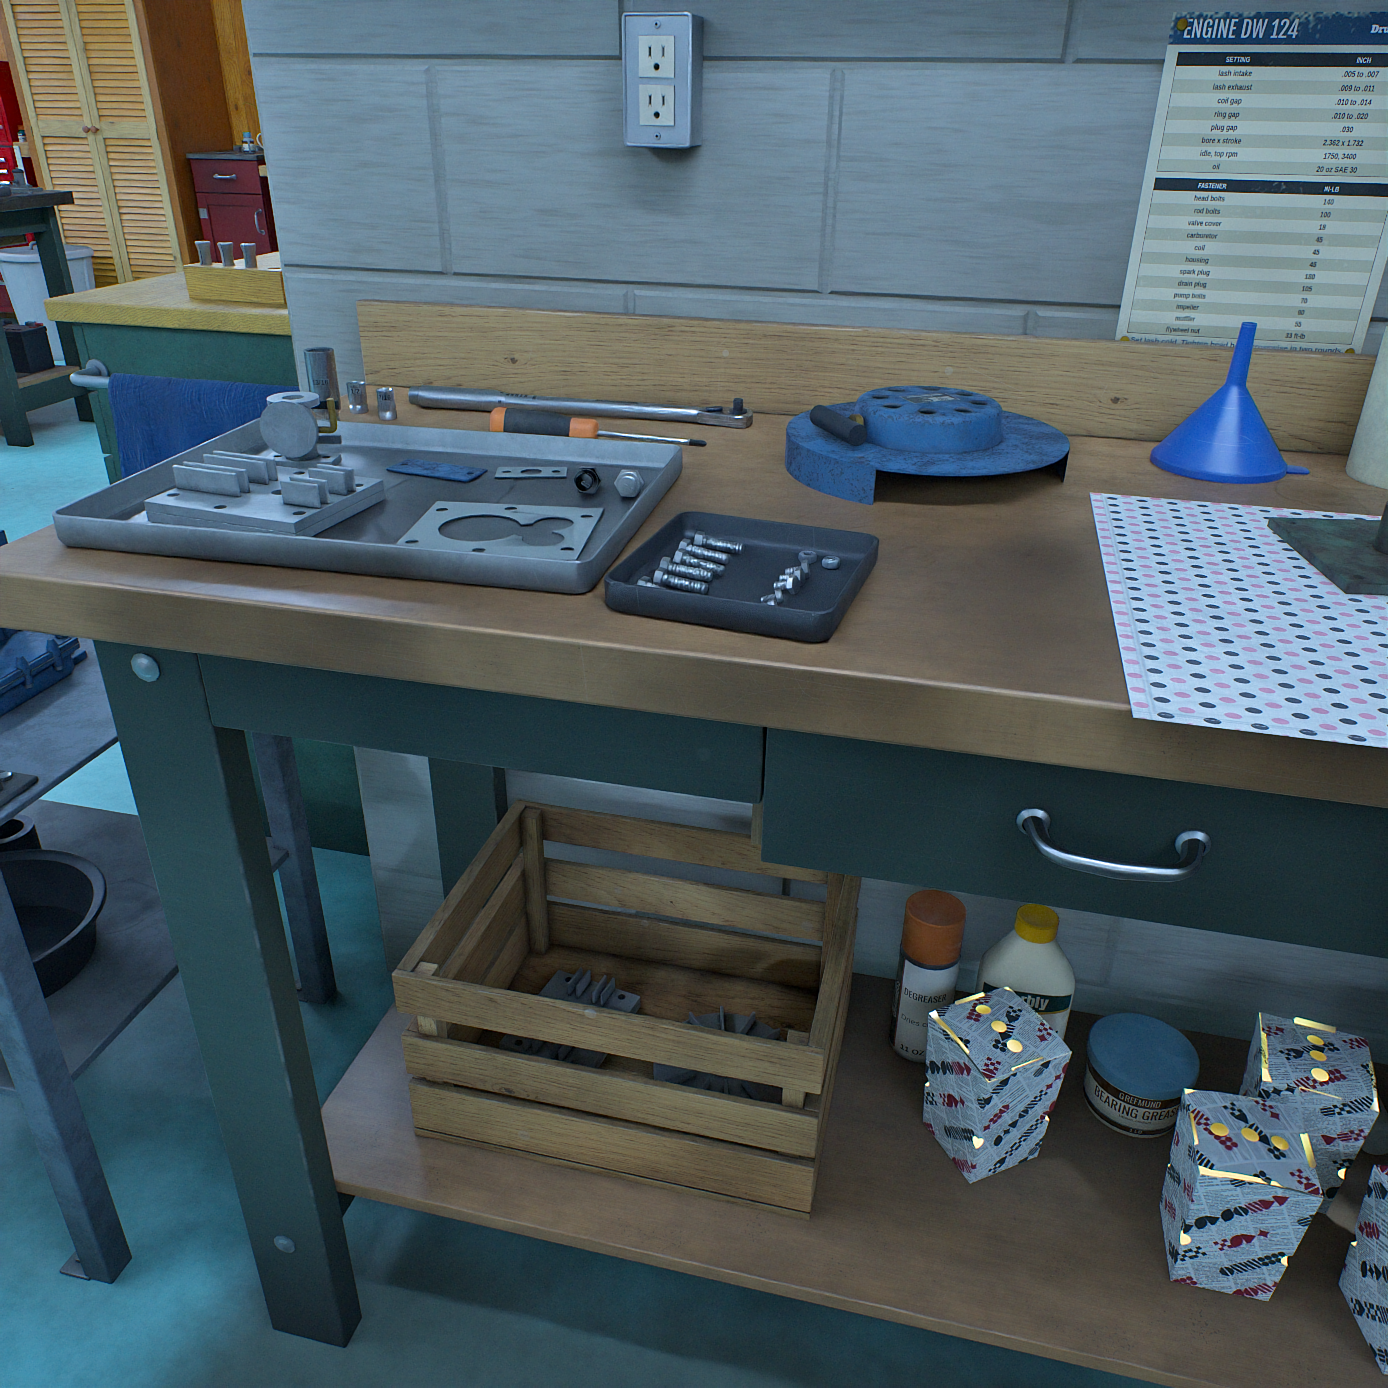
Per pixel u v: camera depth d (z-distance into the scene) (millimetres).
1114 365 1081
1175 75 983
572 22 1078
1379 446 970
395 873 1638
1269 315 1047
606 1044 1067
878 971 1508
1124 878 676
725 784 769
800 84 1056
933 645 686
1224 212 1020
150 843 931
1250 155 996
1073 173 1036
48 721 1198
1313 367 1042
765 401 1177
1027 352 1095
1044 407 1114
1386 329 957
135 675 852
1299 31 948
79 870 1395
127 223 5592
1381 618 727
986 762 714
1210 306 1056
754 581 765
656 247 1154
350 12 1122
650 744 769
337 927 1830
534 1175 1154
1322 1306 1039
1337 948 714
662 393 1200
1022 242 1071
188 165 5508
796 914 1335
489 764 810
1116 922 1390
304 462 973
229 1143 1096
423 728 809
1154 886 725
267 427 952
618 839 1348
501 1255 1317
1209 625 714
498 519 870
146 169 5445
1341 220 1001
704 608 697
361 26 1125
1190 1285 1056
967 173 1056
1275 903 710
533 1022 1077
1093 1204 1132
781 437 1101
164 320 1608
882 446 958
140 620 762
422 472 965
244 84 5660
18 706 1226
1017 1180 1156
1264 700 625
